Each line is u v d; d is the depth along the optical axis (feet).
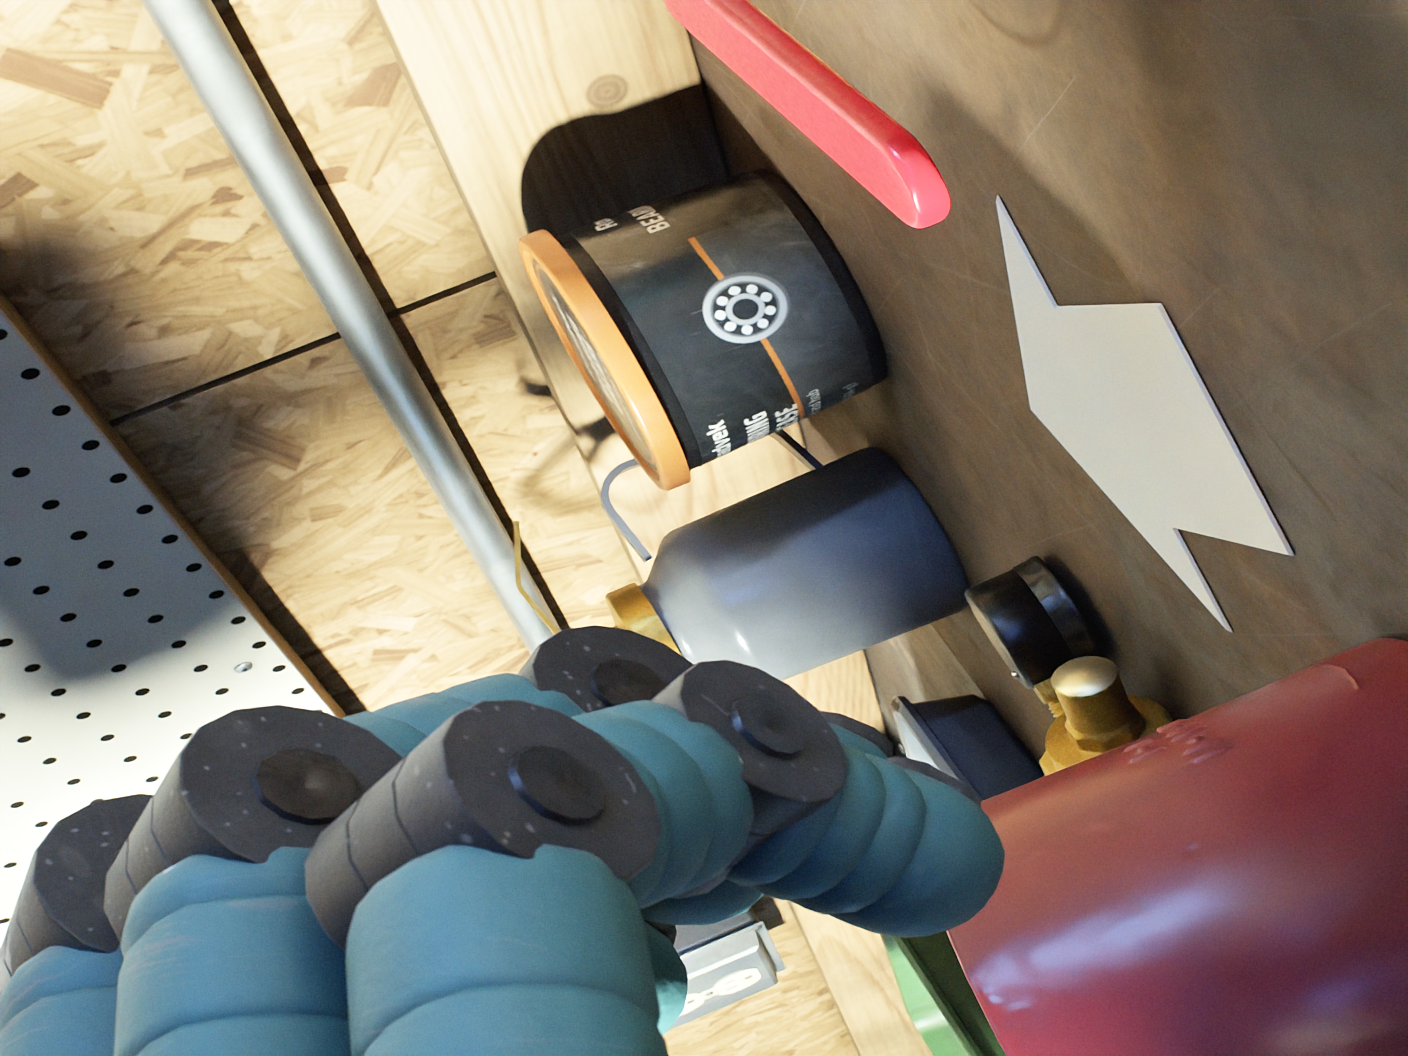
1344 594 1.554
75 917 0.488
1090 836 1.396
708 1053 5.602
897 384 2.508
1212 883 1.339
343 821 0.415
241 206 2.544
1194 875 1.346
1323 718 1.409
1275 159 1.270
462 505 3.090
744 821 0.442
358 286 2.642
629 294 2.385
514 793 0.396
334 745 0.468
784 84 1.047
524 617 3.402
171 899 0.435
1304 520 1.547
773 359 2.415
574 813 0.399
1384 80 1.104
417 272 2.753
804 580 2.698
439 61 2.382
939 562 2.718
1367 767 1.363
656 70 2.521
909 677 3.630
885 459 2.765
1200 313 1.513
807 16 2.014
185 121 2.407
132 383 2.719
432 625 3.437
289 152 2.428
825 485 2.756
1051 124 1.579
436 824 0.390
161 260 2.566
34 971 0.485
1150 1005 1.323
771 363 2.416
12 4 2.196
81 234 2.484
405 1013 0.369
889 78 1.884
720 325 2.389
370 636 3.395
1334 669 1.469
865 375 2.492
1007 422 2.150
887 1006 5.626
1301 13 1.145
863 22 1.864
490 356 2.944
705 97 2.592
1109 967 1.337
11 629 2.875
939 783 0.488
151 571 2.888
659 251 2.409
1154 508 1.844
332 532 3.133
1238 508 1.648
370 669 3.473
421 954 0.372
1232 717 1.454
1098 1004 1.331
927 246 2.067
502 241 2.660
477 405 3.021
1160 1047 1.319
